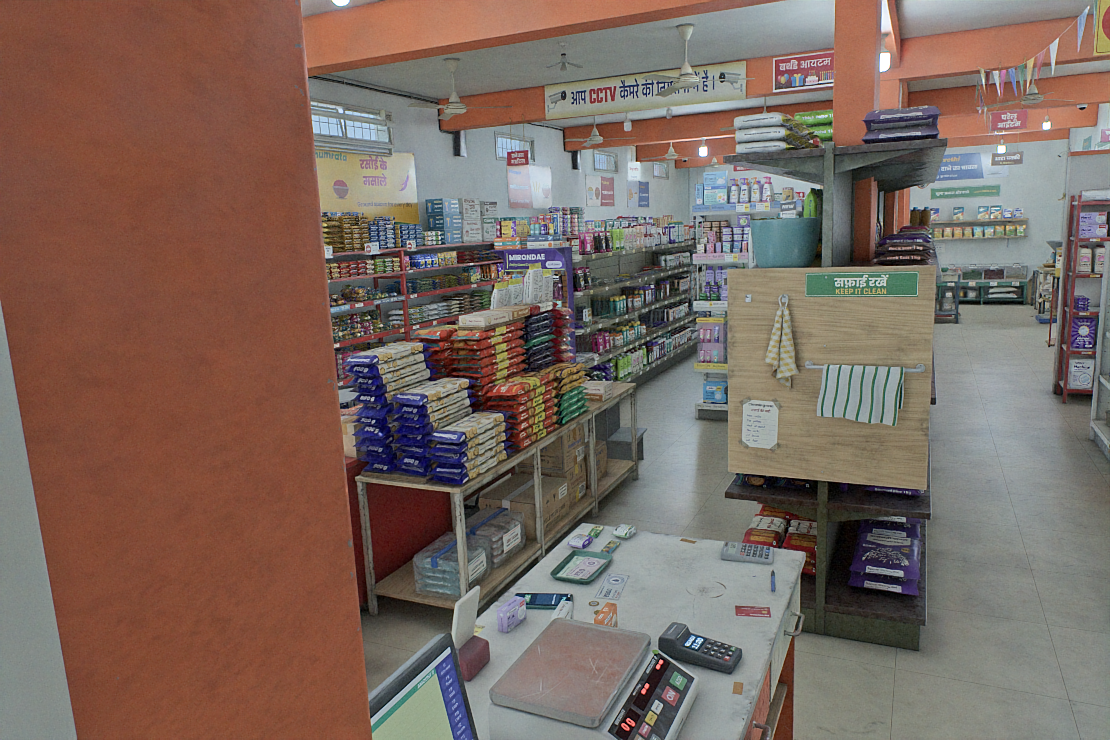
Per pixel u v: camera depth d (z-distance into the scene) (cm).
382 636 361.0
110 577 27.3
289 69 34.1
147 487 28.5
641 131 1149.3
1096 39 267.3
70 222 25.6
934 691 300.7
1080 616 350.2
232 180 31.5
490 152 1002.3
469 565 368.3
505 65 722.7
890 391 305.2
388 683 120.0
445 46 494.1
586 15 449.4
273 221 33.6
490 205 940.6
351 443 374.2
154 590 28.9
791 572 215.8
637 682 152.8
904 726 281.1
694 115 1112.6
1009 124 660.2
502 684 150.2
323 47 530.3
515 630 191.5
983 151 1480.8
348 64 533.0
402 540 409.6
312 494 36.4
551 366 460.1
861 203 406.1
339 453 38.0
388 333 761.2
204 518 30.9
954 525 457.4
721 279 720.8
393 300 766.3
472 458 355.1
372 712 114.1
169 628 29.6
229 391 31.8
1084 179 719.7
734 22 602.2
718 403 719.6
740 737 148.6
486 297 937.7
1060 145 1427.8
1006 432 640.3
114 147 26.9
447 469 351.4
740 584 210.1
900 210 1022.9
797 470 334.2
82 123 25.8
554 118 833.4
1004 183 1475.9
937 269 329.7
